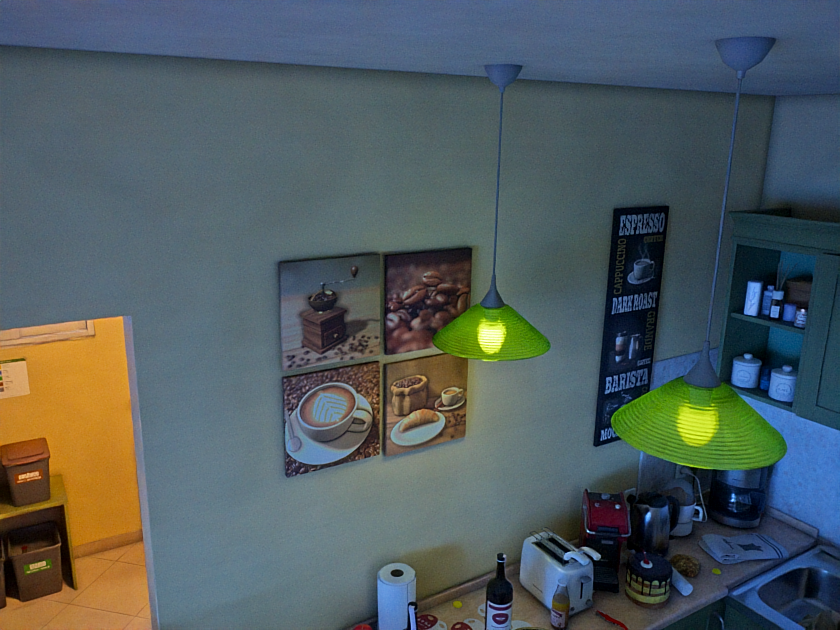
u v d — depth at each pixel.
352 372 2.051
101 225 1.625
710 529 2.948
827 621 2.548
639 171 2.517
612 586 2.516
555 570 2.383
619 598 2.501
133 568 4.111
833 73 1.789
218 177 1.740
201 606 1.984
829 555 2.841
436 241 2.125
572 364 2.559
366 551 2.252
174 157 1.675
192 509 1.903
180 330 1.776
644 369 2.754
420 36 1.210
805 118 2.743
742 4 0.867
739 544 2.815
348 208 1.946
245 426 1.930
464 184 2.131
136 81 1.595
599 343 2.610
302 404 1.988
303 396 1.984
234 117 1.728
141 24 1.121
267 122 1.773
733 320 2.797
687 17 0.970
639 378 2.750
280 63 1.757
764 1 0.845
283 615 2.138
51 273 1.592
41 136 1.522
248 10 0.970
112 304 1.676
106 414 4.101
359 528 2.216
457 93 2.046
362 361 2.082
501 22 1.041
